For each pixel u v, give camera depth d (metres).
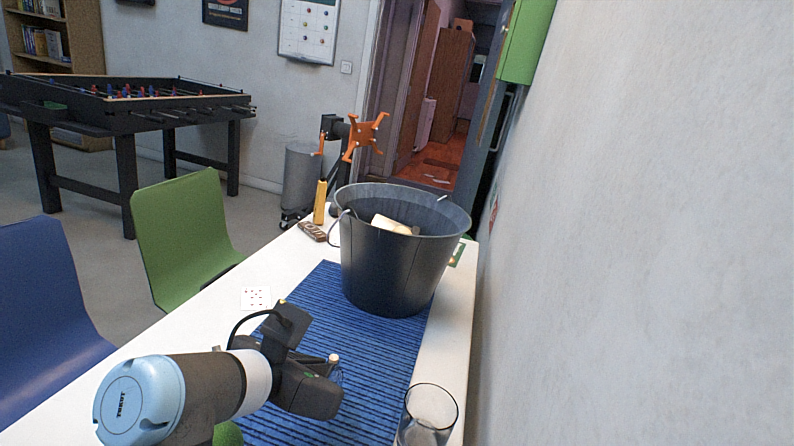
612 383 0.285
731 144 0.225
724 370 0.185
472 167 2.183
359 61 2.923
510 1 2.133
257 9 2.995
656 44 0.375
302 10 2.900
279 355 0.410
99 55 3.455
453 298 0.998
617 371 0.283
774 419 0.154
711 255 0.216
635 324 0.276
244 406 0.345
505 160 1.708
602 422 0.284
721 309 0.198
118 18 3.339
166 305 1.161
